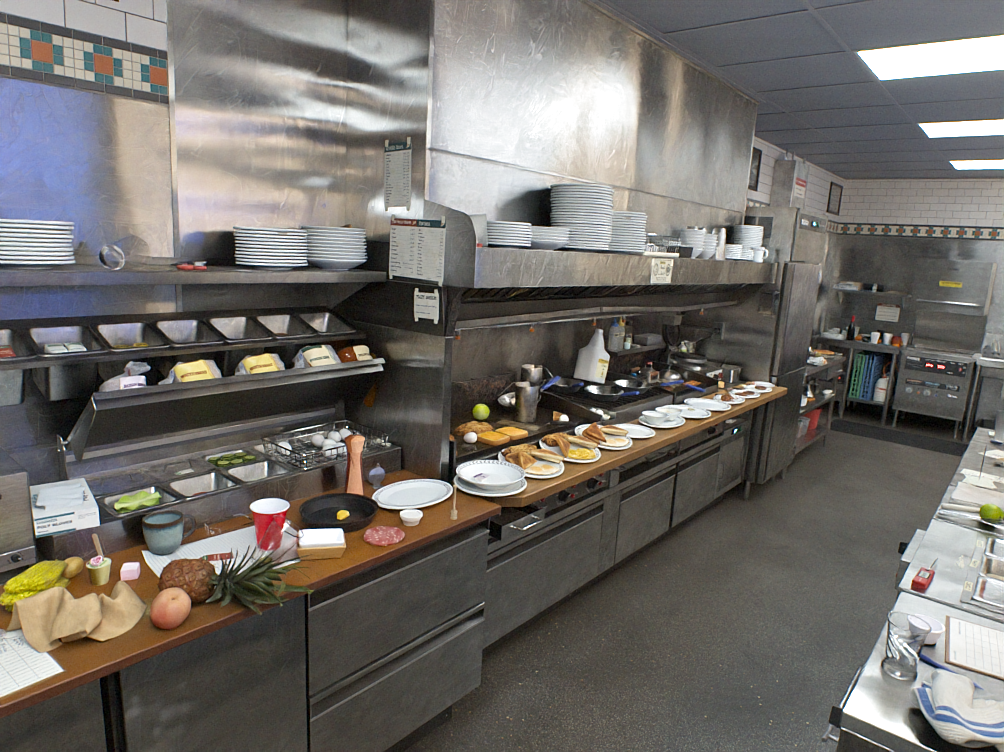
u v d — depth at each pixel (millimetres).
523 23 2409
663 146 3368
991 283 6604
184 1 1916
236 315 2163
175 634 1333
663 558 3724
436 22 2100
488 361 3274
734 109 3953
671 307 3724
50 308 1793
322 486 2125
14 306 1727
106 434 1836
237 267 2079
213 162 2068
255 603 1466
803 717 2464
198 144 2022
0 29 1599
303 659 1629
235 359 2045
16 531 1498
